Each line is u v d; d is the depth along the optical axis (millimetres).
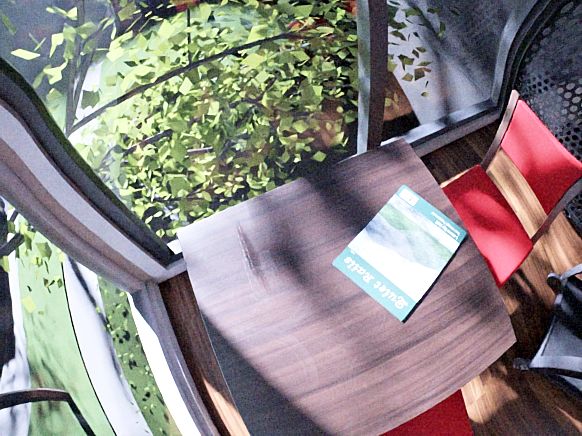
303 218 863
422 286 737
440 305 714
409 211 825
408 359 674
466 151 1737
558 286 1204
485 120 1745
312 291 778
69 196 927
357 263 787
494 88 1611
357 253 798
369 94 1214
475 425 1061
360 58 1116
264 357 725
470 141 1764
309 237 839
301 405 664
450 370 639
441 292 727
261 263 826
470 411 1113
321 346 719
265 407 671
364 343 708
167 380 1287
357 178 893
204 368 1431
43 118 660
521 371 1072
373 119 1351
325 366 698
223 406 1339
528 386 1074
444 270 749
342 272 788
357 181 889
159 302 1544
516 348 1195
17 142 619
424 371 653
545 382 1063
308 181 909
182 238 888
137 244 1340
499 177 1632
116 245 1251
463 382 615
